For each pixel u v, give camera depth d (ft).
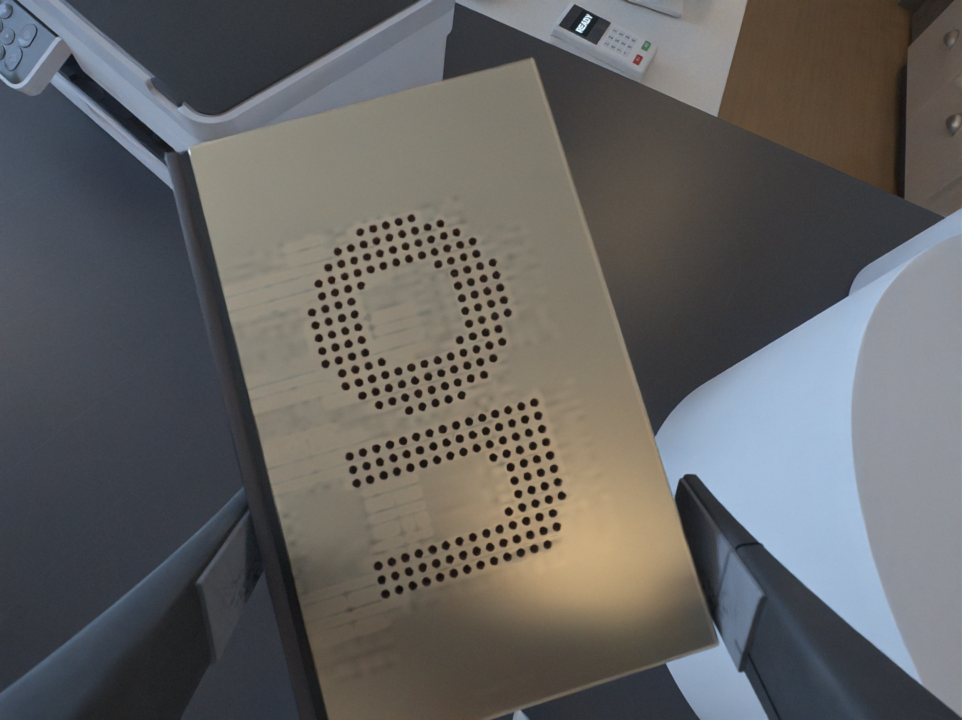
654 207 1.979
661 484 0.342
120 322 1.468
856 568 0.759
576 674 0.329
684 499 0.399
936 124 6.067
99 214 1.583
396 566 0.333
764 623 0.293
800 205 2.119
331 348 0.347
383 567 0.333
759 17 7.480
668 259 1.893
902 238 2.146
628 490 0.341
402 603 0.331
